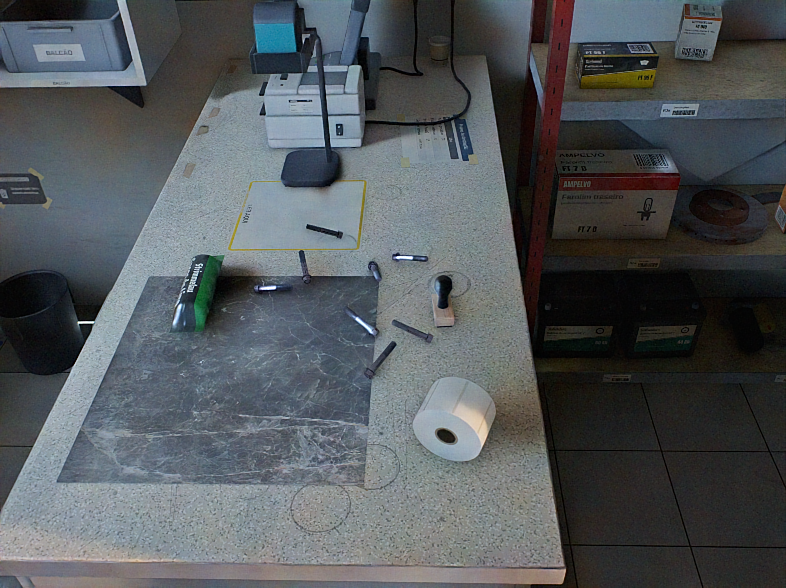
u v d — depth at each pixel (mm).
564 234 1985
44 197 2294
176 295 1230
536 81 1811
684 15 1766
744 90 1681
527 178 2189
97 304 2574
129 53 1744
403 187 1467
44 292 2475
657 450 2132
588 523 1957
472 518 892
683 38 1794
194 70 2018
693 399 2273
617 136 2102
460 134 1625
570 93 1697
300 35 1197
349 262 1286
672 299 2182
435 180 1483
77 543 883
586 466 2095
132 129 2138
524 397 1037
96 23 1650
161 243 1346
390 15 1906
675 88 1700
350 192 1458
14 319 2247
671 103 1658
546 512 896
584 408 2258
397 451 972
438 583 903
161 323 1177
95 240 2398
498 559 851
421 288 1226
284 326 1163
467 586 906
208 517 905
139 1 1659
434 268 1266
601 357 2250
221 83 1867
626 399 2281
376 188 1467
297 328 1159
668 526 1943
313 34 1293
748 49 1856
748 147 2110
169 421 1022
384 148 1589
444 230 1351
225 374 1087
